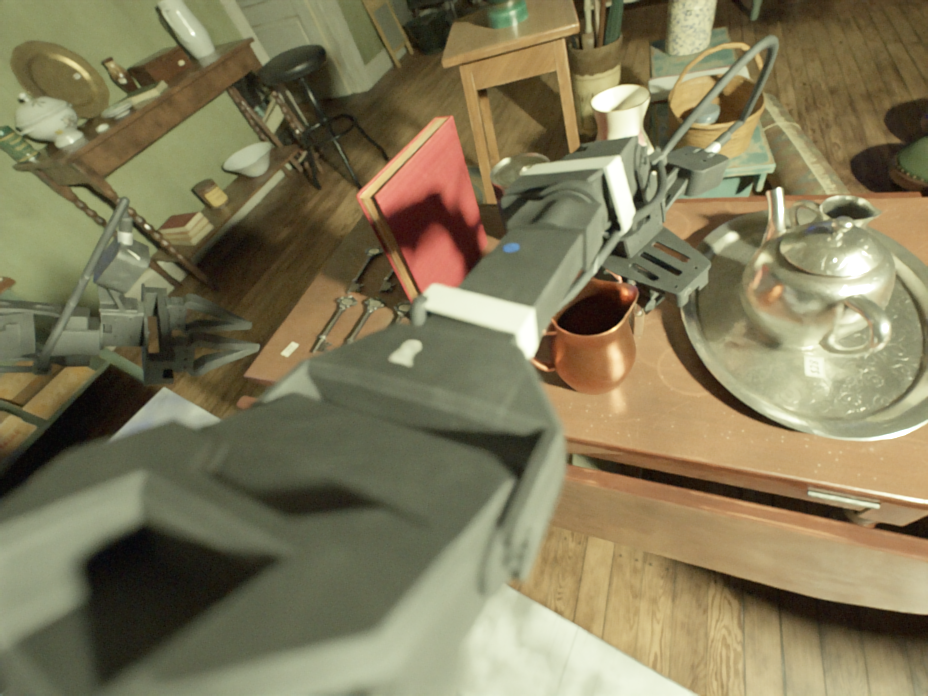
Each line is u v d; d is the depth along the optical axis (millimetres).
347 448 113
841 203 471
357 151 2833
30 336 405
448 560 72
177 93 1898
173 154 2242
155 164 2169
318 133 3225
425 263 529
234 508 81
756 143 1122
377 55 3636
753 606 879
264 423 124
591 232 221
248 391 1654
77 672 67
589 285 421
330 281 727
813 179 1386
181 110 1921
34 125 1574
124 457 95
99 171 1669
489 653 344
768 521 371
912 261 458
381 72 3697
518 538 94
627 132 453
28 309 393
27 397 1650
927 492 340
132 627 75
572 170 267
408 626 61
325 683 53
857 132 1713
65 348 403
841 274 357
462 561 74
